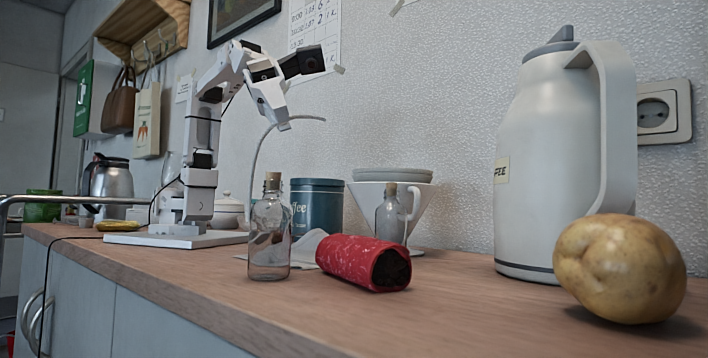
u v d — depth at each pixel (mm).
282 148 1031
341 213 720
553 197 361
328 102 918
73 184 3266
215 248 574
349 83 874
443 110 700
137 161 1823
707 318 262
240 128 1191
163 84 1669
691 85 466
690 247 455
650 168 487
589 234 243
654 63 492
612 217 248
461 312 259
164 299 336
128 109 1754
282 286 324
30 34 3297
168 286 332
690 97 459
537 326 232
